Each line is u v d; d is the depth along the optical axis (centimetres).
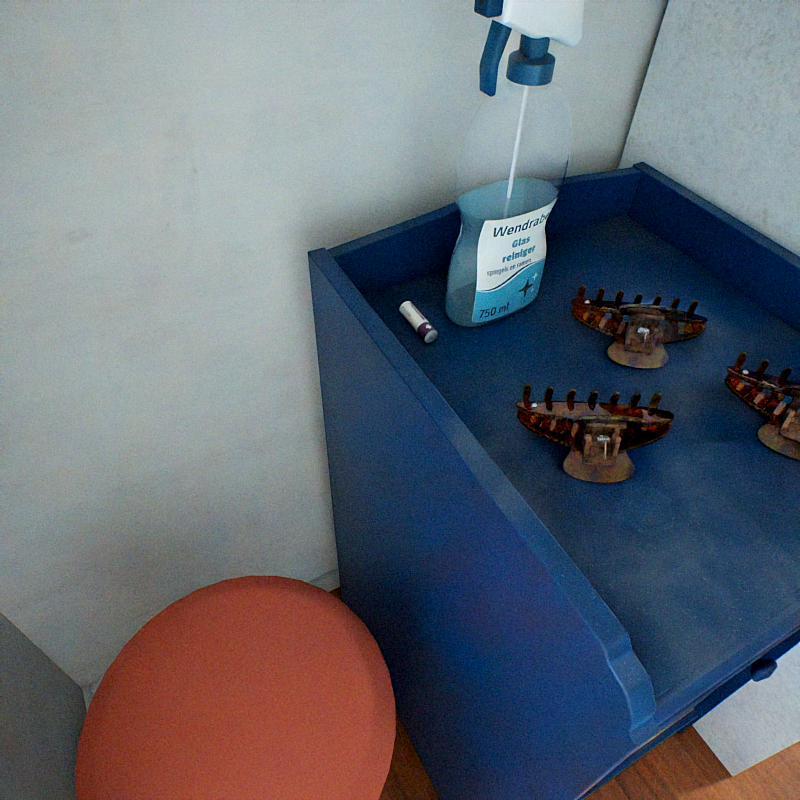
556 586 35.0
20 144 44.8
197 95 48.5
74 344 57.5
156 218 53.4
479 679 53.5
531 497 45.2
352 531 80.4
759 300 61.8
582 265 65.8
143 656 60.0
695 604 39.9
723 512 44.8
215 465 78.4
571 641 35.6
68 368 58.9
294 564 105.0
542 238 54.9
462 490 42.5
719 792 95.5
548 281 63.6
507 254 53.0
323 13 49.0
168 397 67.2
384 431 53.7
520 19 40.2
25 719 72.0
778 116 57.2
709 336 58.4
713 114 62.8
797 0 52.6
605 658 32.8
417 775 95.7
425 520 51.9
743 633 38.7
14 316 53.0
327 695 58.0
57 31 41.5
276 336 69.0
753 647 38.3
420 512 52.4
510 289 56.0
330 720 56.5
